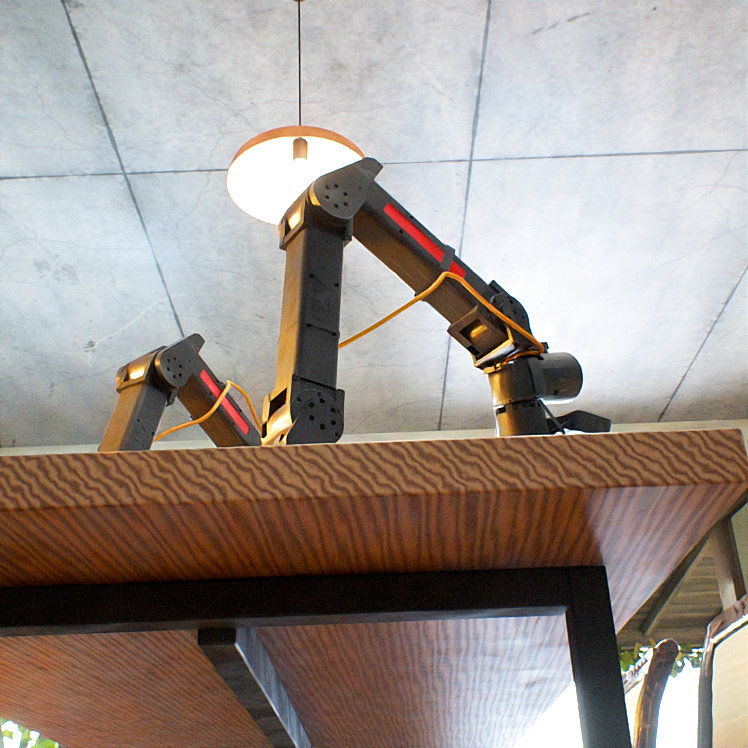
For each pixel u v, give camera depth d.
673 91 3.397
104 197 3.799
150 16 3.032
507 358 1.197
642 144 3.635
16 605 0.917
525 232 4.096
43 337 4.715
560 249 4.214
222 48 3.156
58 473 0.762
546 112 3.467
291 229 1.124
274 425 0.988
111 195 3.790
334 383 1.013
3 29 3.057
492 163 3.700
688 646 8.843
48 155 3.576
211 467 0.762
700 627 9.112
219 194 3.807
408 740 1.949
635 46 3.209
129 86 3.288
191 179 3.722
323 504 0.761
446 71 3.278
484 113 3.461
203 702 1.500
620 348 5.009
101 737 1.776
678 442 0.765
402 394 5.385
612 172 3.771
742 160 3.735
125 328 4.668
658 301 4.618
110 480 0.759
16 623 0.909
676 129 3.569
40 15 3.014
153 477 0.760
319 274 1.063
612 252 4.248
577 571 0.923
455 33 3.134
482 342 1.196
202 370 1.495
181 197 3.815
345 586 0.920
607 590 0.914
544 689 1.502
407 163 3.684
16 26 3.048
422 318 4.681
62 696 1.418
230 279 4.330
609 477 0.753
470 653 1.256
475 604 0.910
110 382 5.145
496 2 3.030
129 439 1.322
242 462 0.764
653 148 3.657
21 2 2.968
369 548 0.862
